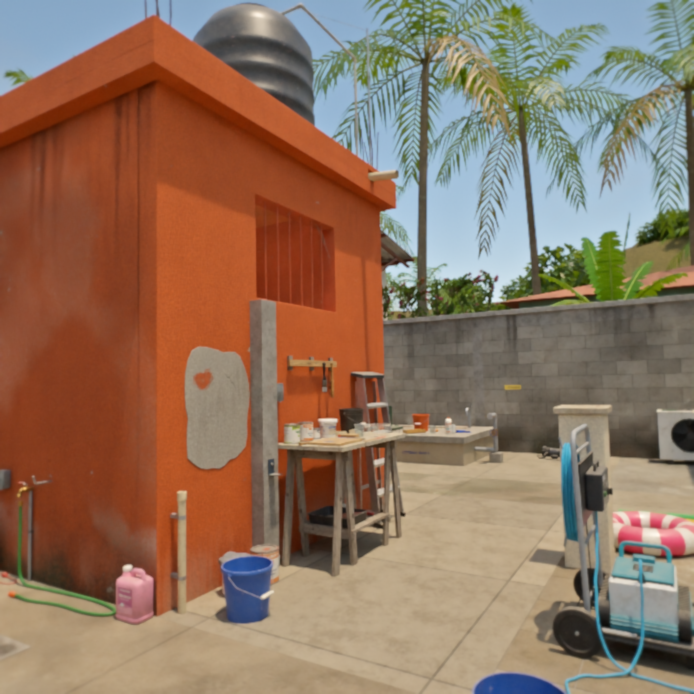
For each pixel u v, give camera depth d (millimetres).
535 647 2399
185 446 3022
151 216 2954
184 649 2449
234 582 2700
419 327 9594
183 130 3130
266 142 3790
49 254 3430
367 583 3200
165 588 2856
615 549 3728
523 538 4028
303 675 2210
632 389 7861
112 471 3028
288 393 3859
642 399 7791
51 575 3273
